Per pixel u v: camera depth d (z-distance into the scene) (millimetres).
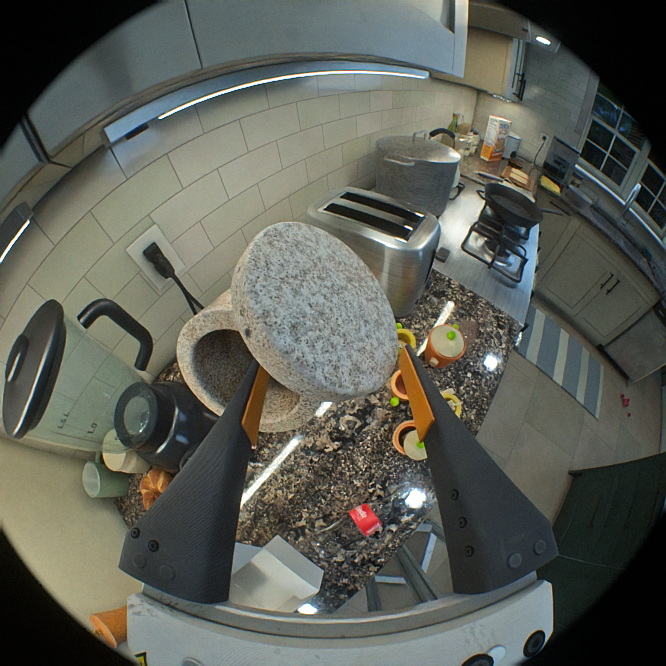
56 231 169
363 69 138
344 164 595
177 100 73
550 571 463
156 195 285
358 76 383
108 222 241
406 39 87
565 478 888
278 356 76
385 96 497
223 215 421
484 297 533
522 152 1111
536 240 641
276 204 512
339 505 347
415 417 91
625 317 858
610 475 523
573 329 1383
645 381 962
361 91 430
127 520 317
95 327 303
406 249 349
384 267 392
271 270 86
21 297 151
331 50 72
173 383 344
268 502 355
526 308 508
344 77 363
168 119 211
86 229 214
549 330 1405
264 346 77
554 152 764
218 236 442
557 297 1343
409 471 363
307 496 358
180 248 385
